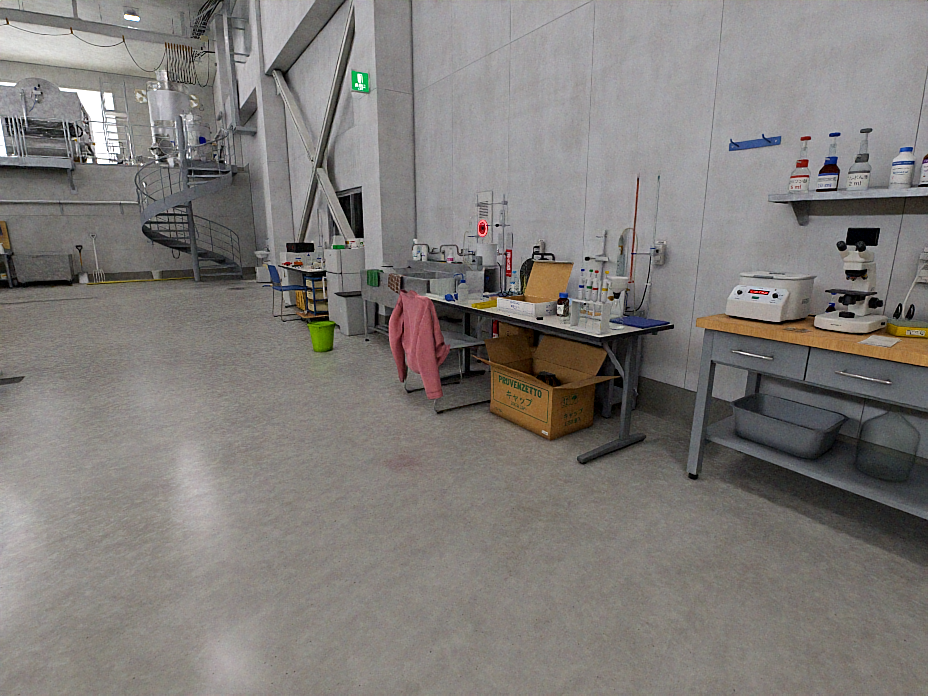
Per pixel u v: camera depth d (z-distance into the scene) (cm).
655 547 179.7
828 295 223.4
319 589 158.0
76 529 187.6
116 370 416.3
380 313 576.7
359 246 602.1
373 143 529.9
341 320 571.6
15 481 223.7
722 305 268.5
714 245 267.6
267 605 150.5
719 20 247.0
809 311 231.3
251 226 1452.5
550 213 374.8
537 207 386.4
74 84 1631.7
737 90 245.0
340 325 578.3
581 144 338.9
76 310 763.0
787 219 234.0
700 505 207.8
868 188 204.1
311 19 714.6
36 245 1169.9
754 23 232.9
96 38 1442.9
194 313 728.3
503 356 320.6
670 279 294.2
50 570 163.4
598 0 309.0
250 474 234.9
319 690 121.6
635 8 287.3
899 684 120.2
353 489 221.8
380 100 511.2
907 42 185.4
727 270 263.3
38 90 1170.0
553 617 146.4
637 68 292.5
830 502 208.3
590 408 292.8
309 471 238.6
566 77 341.7
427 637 139.0
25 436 275.5
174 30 1441.4
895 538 181.7
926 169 176.1
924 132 185.5
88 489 218.2
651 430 289.5
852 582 158.6
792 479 229.1
